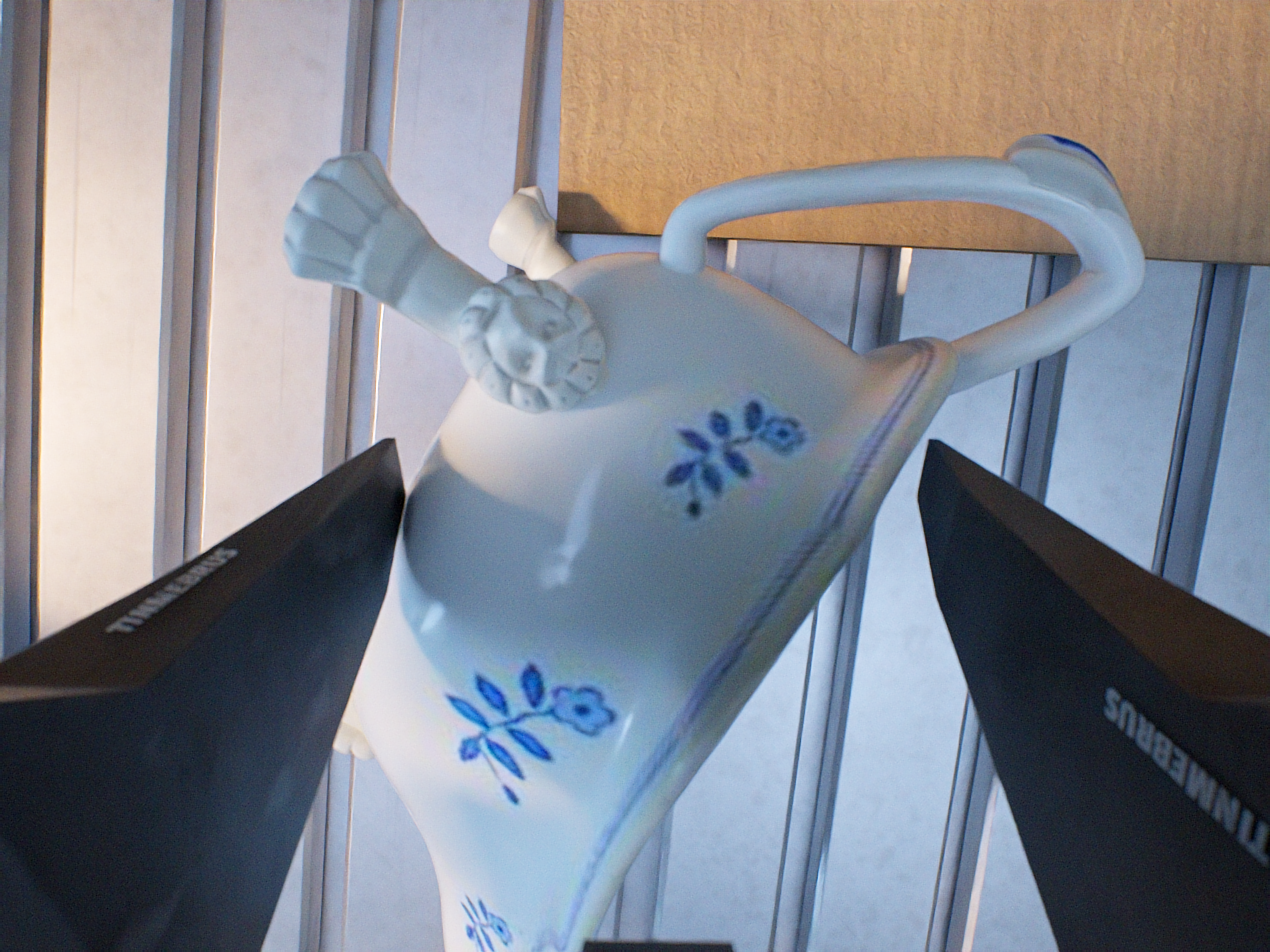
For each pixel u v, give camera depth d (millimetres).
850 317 193
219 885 88
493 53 187
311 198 97
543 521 114
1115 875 84
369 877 210
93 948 71
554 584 115
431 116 188
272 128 189
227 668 86
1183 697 73
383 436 197
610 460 114
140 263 193
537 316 109
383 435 197
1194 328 194
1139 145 184
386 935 212
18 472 205
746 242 191
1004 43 182
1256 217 186
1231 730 68
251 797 92
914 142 184
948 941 222
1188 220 186
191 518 212
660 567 114
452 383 195
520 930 148
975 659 110
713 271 137
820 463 117
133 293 193
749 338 124
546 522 114
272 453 198
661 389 117
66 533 200
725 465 115
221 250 192
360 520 112
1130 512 198
